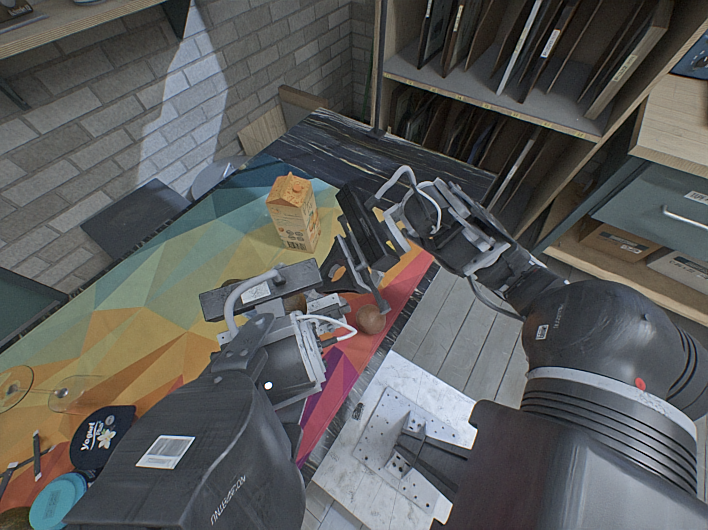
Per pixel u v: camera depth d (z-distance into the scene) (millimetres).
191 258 767
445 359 1348
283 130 1649
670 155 796
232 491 109
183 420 124
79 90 885
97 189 1058
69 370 616
